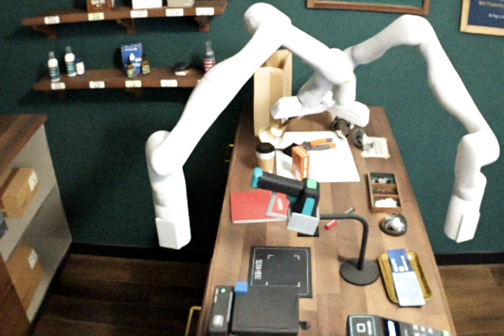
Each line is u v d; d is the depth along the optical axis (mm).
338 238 1451
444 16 1986
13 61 2206
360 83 2178
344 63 1435
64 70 2222
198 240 2694
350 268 1321
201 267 2728
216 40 2117
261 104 1927
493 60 2065
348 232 1474
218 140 2370
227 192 1662
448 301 2445
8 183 2318
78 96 2289
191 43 2130
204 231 2659
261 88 1894
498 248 2617
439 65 1375
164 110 2305
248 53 1198
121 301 2496
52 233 2724
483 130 1309
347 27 2050
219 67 1219
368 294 1254
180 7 1928
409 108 2222
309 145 1876
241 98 2252
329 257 1382
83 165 2491
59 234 2723
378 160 1822
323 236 1461
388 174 1708
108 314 2413
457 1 1945
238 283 1104
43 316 2374
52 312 2402
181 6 1940
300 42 1317
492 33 1979
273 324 1010
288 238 1456
